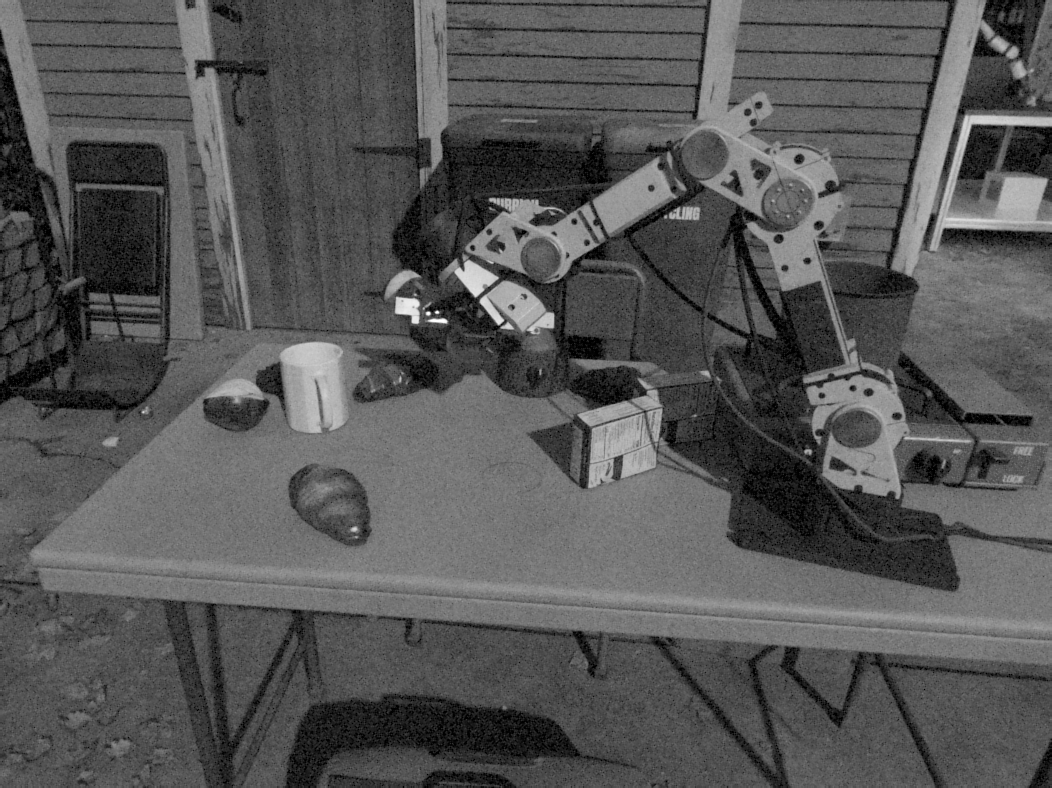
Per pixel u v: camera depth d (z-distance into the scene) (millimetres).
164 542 769
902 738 1431
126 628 1656
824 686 1544
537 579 727
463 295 812
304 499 785
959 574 747
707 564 754
